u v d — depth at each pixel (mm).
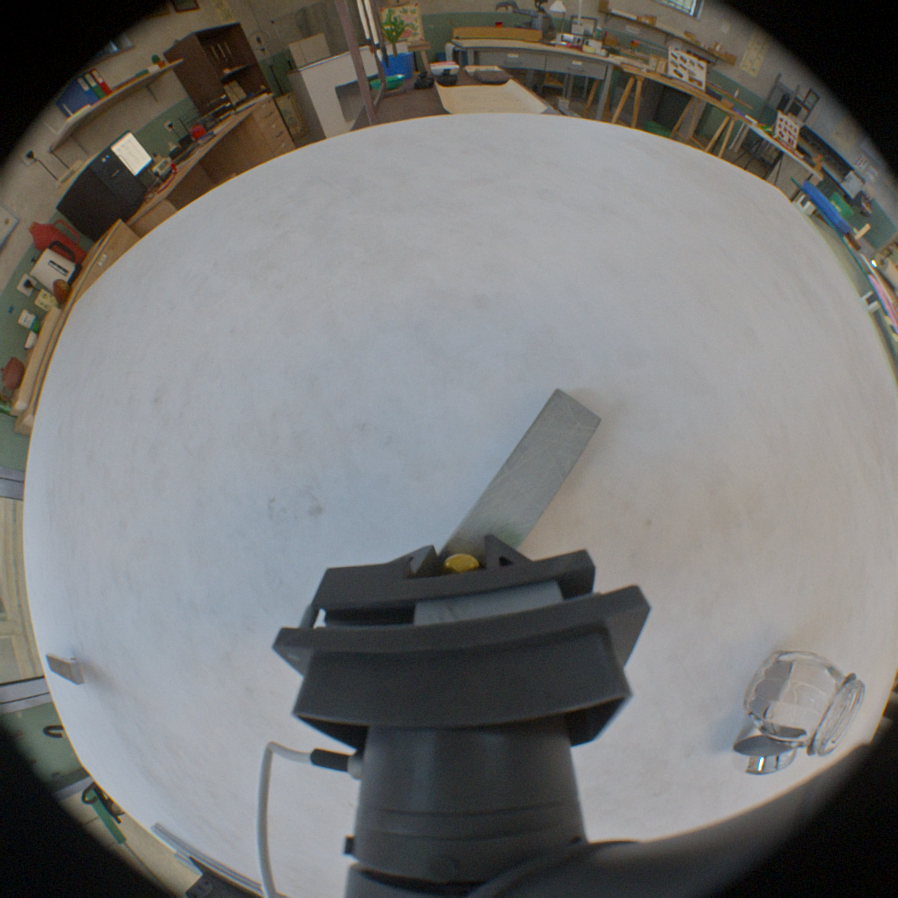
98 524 184
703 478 149
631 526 148
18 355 343
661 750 106
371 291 199
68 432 227
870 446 120
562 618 59
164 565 167
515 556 115
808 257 184
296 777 121
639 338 173
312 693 54
